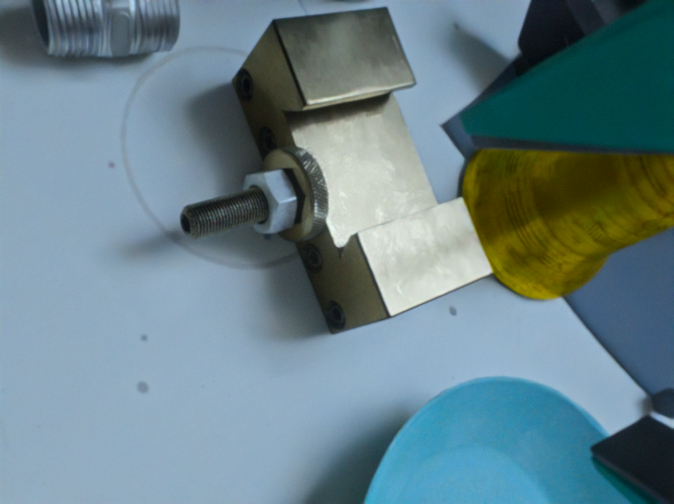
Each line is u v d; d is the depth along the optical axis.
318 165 0.159
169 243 0.166
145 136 0.170
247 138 0.184
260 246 0.178
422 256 0.164
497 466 0.194
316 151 0.167
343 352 0.183
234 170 0.180
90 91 0.165
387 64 0.172
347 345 0.185
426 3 0.227
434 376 0.196
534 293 0.216
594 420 0.191
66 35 0.148
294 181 0.161
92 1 0.148
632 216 0.181
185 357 0.162
